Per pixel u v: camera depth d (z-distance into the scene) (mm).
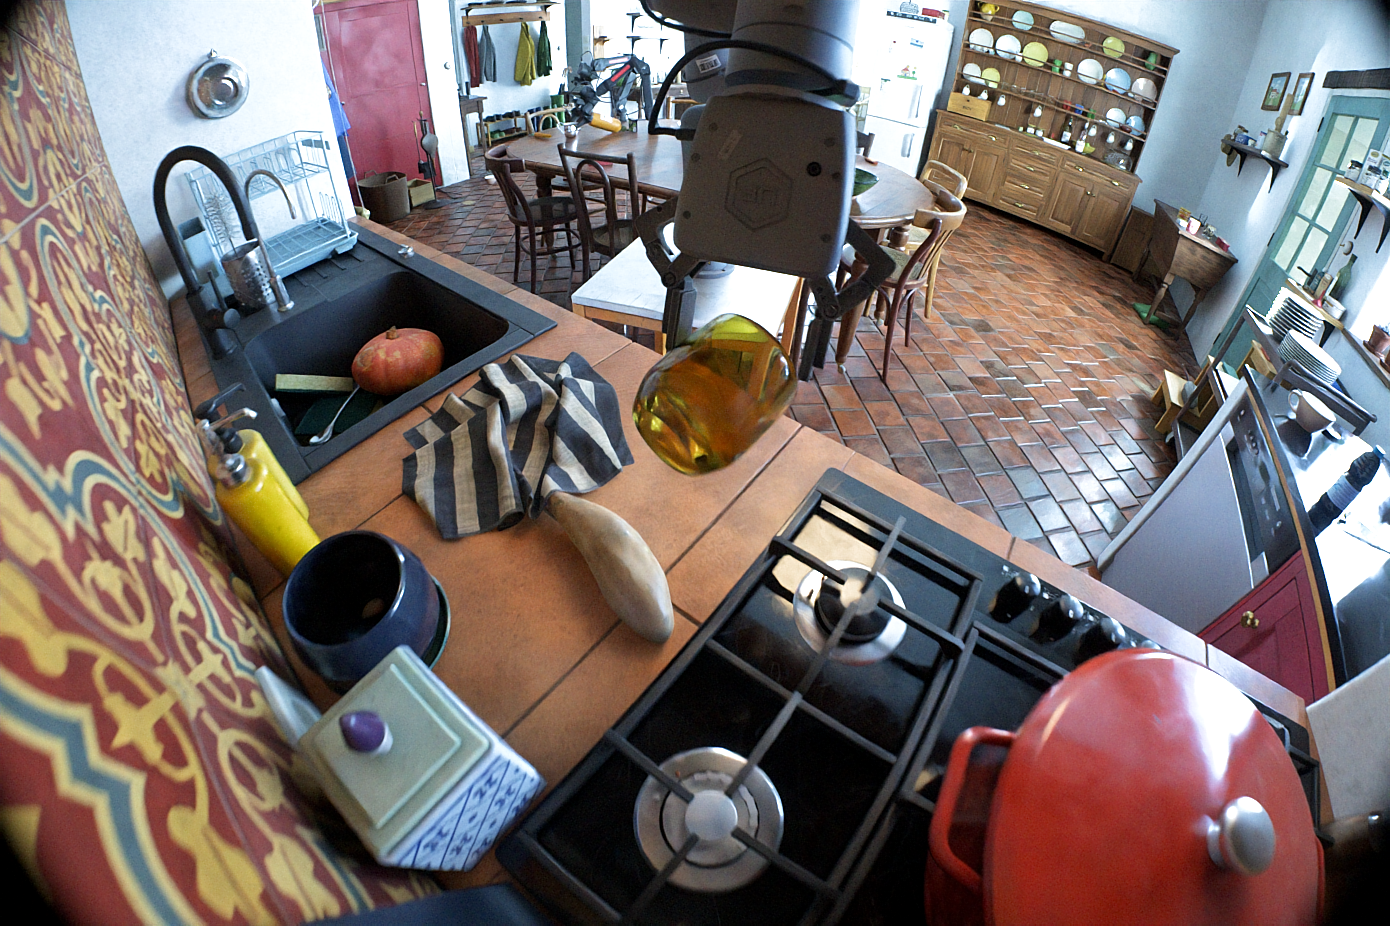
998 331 2644
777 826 305
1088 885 142
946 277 3137
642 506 536
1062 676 368
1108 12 2981
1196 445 1089
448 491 525
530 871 272
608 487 553
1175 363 2627
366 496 518
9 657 63
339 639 379
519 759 270
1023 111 4071
